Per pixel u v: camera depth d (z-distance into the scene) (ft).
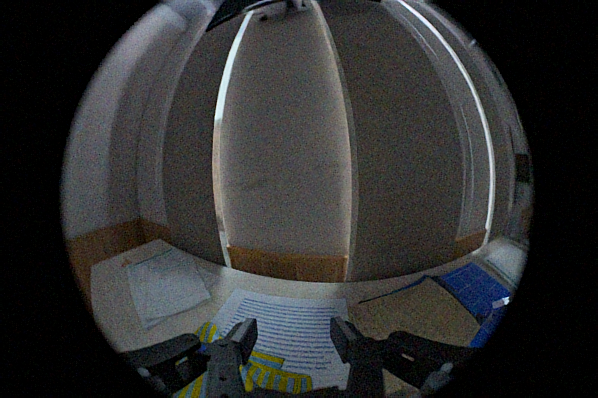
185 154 1.107
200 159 1.063
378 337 0.293
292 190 1.010
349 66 0.705
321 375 0.185
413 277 0.603
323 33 0.718
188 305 0.439
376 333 0.317
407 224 0.783
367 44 0.602
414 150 0.705
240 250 1.140
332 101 0.859
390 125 0.724
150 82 1.260
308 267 1.037
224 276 0.805
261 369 0.201
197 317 0.394
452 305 0.197
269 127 0.982
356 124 0.782
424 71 0.509
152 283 0.459
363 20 0.490
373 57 0.631
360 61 0.670
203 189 1.093
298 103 0.912
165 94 1.275
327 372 0.195
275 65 0.888
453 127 0.550
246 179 1.075
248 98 0.982
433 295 0.338
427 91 0.565
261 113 0.979
